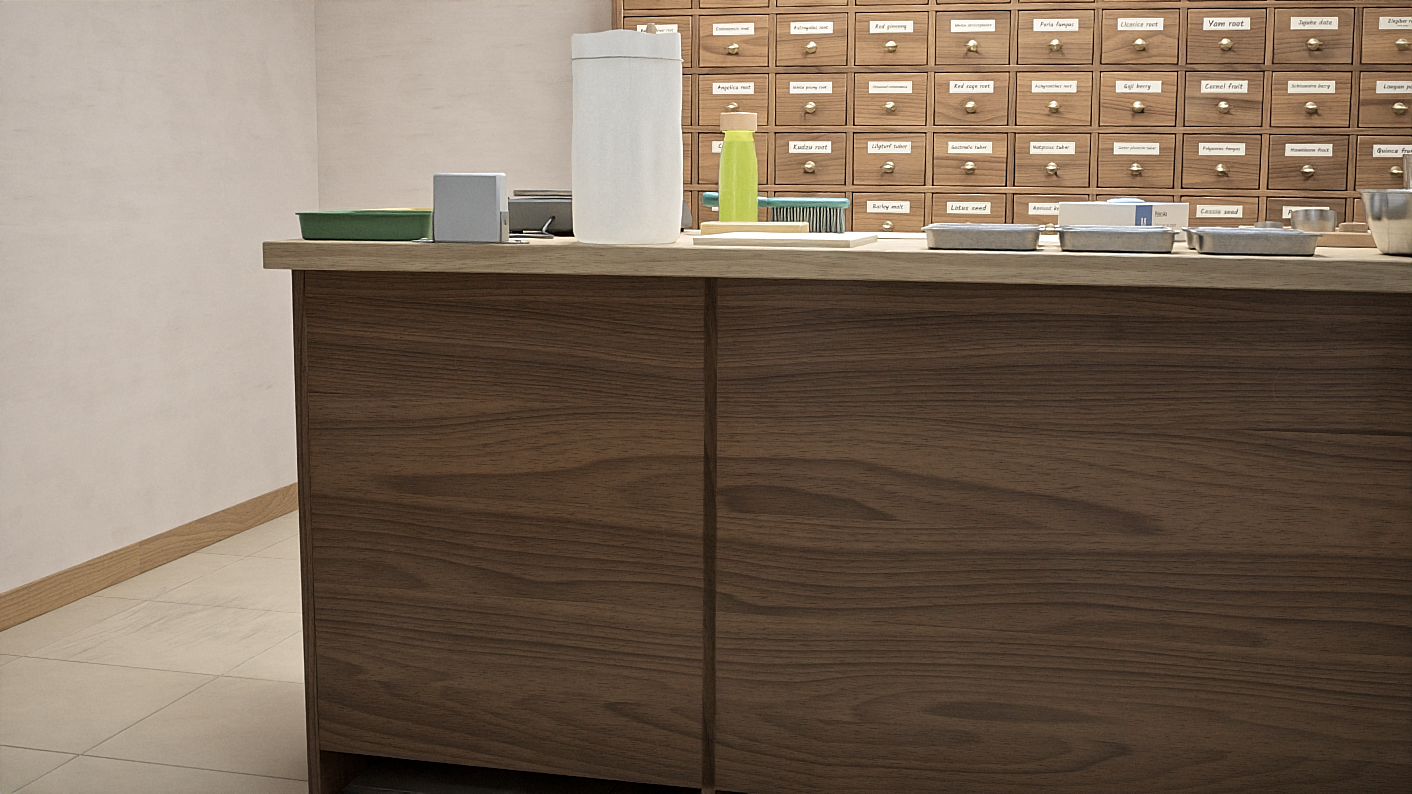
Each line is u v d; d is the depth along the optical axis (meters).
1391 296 1.974
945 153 3.881
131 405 3.794
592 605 2.282
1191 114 3.733
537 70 4.470
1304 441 2.022
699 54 3.993
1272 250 2.014
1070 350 2.077
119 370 3.741
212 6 4.070
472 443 2.294
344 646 2.386
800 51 3.932
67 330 3.541
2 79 3.288
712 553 2.229
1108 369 2.069
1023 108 3.823
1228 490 2.052
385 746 2.392
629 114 2.185
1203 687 2.092
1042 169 3.831
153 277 3.864
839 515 2.179
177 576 3.827
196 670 3.097
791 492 2.191
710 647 2.248
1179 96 3.734
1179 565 2.079
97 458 3.668
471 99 4.527
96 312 3.644
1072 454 2.094
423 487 2.321
